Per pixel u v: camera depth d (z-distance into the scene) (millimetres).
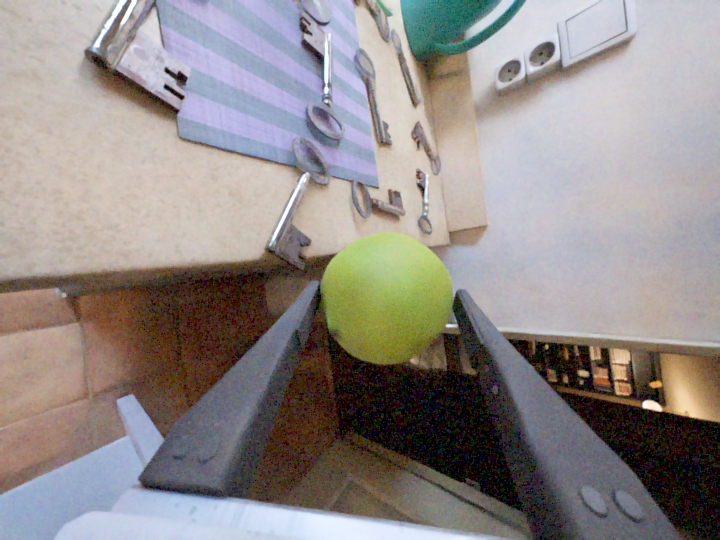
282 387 83
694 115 359
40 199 113
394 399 1916
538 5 457
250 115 199
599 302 439
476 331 92
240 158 191
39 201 113
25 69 114
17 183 109
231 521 50
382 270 99
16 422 605
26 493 476
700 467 1749
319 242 248
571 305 463
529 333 492
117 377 741
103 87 134
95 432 701
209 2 182
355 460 1235
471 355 95
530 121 478
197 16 175
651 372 5039
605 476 53
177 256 152
